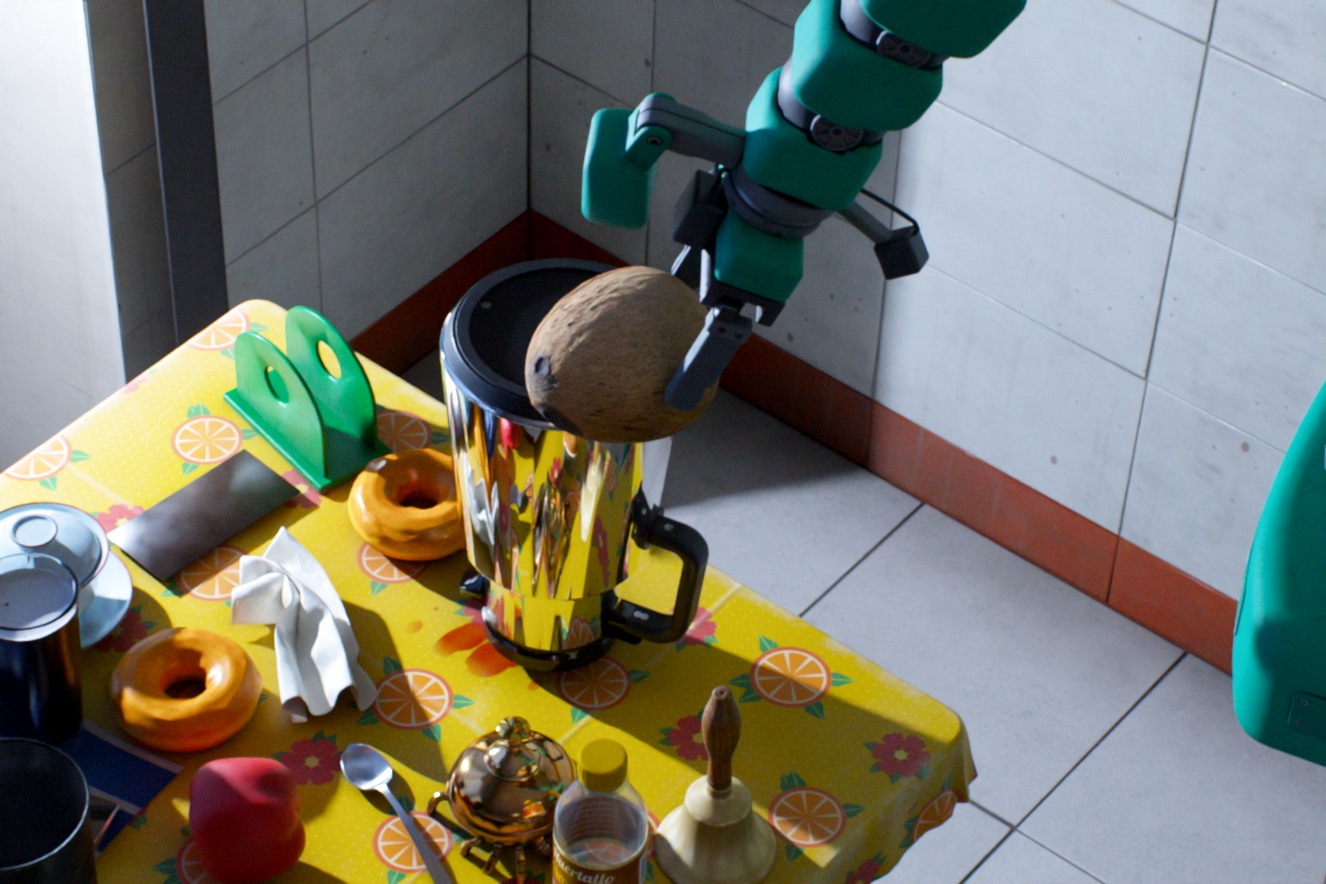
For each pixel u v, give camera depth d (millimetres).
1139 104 3117
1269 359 3186
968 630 3497
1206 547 3384
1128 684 3450
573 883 2204
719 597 2491
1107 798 3342
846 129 1935
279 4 3255
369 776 2357
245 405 2610
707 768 2373
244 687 2370
